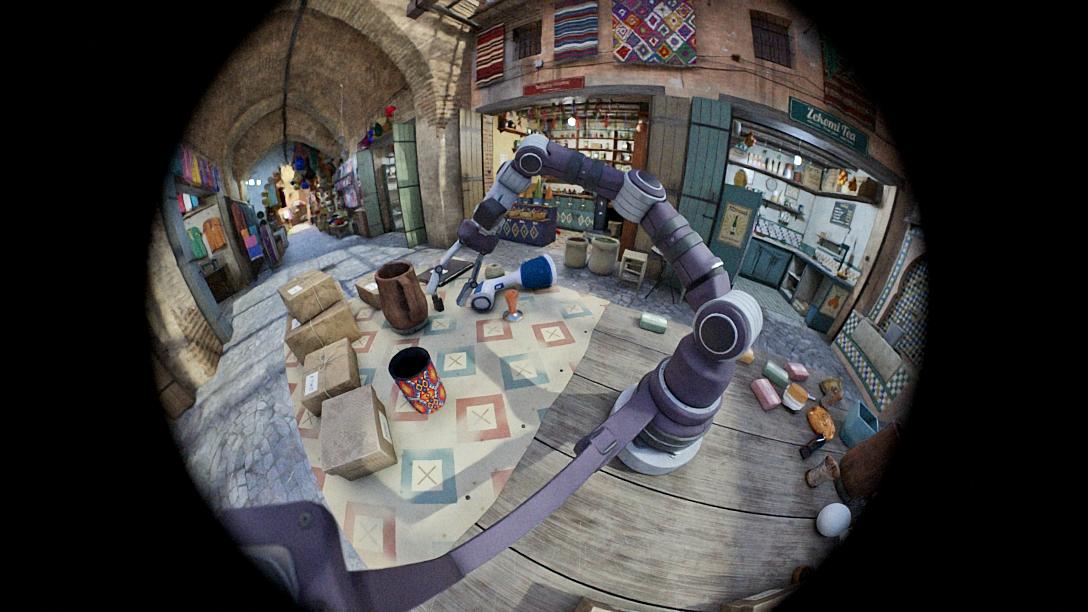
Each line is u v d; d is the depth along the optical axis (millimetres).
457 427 318
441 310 611
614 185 224
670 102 1510
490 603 91
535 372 438
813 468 130
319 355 339
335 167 5759
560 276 2627
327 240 5081
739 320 145
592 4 1117
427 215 3454
